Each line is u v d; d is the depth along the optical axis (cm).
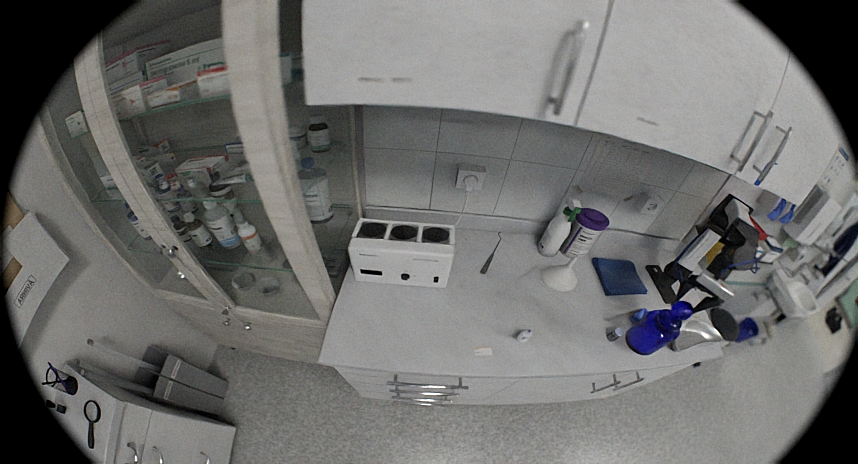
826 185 55.5
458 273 86.0
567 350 68.2
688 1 15.7
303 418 116.1
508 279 85.6
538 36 28.0
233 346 124.9
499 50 30.6
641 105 34.2
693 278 51.4
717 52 21.6
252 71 25.3
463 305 77.5
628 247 102.3
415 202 94.6
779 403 102.1
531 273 88.1
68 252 46.6
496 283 84.1
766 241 84.4
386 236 71.8
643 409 125.0
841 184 50.0
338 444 108.0
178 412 72.5
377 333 68.9
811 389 98.1
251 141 34.1
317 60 32.1
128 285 76.2
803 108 20.9
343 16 26.3
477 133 72.9
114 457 26.2
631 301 81.7
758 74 21.1
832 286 103.8
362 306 74.5
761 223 85.2
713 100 29.4
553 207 92.7
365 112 68.7
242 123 31.6
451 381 77.7
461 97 37.4
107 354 59.4
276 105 32.3
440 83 35.7
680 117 34.1
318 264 61.6
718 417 110.3
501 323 73.8
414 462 104.8
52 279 36.6
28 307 25.5
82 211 45.2
